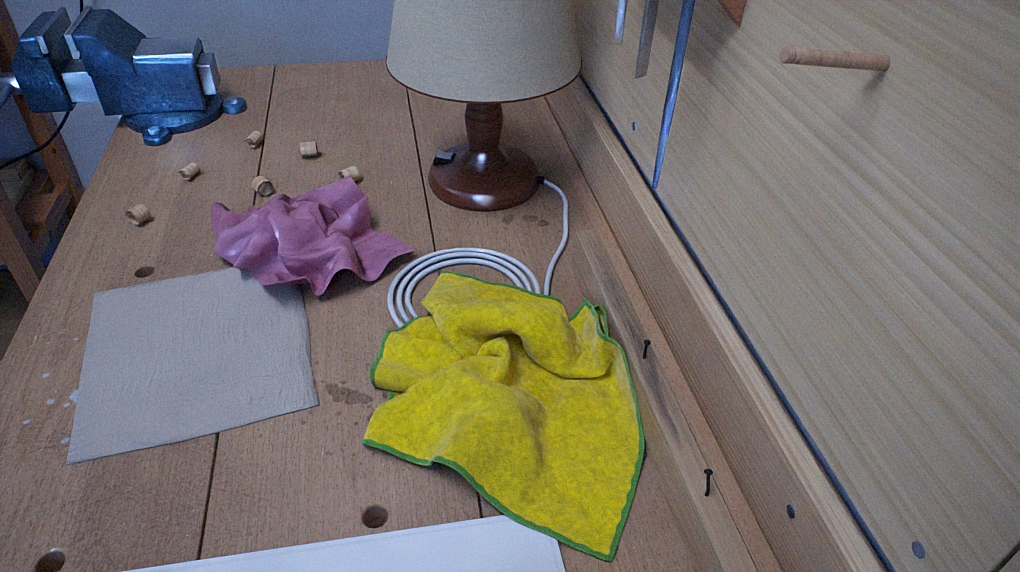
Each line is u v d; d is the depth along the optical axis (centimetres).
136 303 68.3
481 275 72.7
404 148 92.3
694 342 60.2
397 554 48.8
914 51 32.4
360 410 59.0
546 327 60.7
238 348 64.0
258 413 58.3
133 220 78.2
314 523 51.0
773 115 44.4
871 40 35.1
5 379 60.9
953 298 31.6
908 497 35.7
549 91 70.4
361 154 90.9
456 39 66.1
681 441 51.2
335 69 110.7
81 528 50.4
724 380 55.2
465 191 80.8
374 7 145.6
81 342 64.5
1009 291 28.6
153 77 91.1
